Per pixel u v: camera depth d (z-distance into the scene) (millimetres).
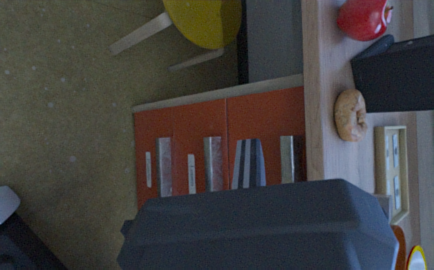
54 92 826
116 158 951
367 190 553
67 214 844
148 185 878
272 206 114
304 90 446
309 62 437
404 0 781
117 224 949
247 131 574
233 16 861
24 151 773
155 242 115
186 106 723
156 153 773
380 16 412
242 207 117
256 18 1294
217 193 127
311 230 103
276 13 1214
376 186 590
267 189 122
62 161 837
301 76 503
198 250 108
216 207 120
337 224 101
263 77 1276
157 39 1071
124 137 972
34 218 787
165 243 114
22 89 772
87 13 895
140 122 904
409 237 766
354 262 94
